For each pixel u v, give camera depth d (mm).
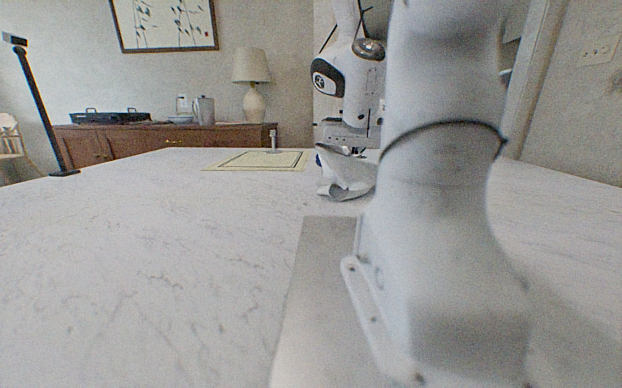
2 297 288
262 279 316
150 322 253
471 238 201
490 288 179
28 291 297
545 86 1366
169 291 296
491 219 485
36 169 2083
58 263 351
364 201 583
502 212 518
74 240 414
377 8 3549
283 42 1721
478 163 203
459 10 170
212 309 269
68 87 2018
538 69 1349
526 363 186
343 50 470
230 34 1742
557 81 1293
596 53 1099
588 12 1145
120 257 365
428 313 177
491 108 188
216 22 1725
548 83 1347
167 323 252
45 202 586
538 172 841
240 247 390
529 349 197
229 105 1920
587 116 1135
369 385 180
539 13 1299
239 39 1747
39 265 347
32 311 267
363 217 287
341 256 337
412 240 210
